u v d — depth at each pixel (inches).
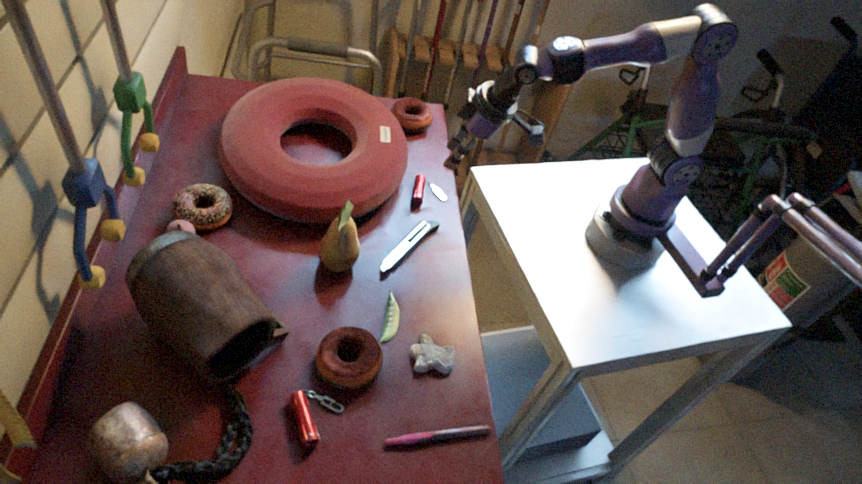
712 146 73.88
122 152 27.60
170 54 39.08
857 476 70.64
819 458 71.41
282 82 42.34
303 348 30.46
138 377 27.71
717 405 74.07
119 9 29.13
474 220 48.84
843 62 74.20
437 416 29.20
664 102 93.00
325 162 41.12
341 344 29.96
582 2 79.50
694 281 37.21
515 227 42.04
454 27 81.12
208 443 26.19
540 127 34.56
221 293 26.20
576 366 34.52
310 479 25.94
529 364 61.17
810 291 63.59
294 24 79.37
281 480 25.68
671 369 76.71
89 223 27.48
